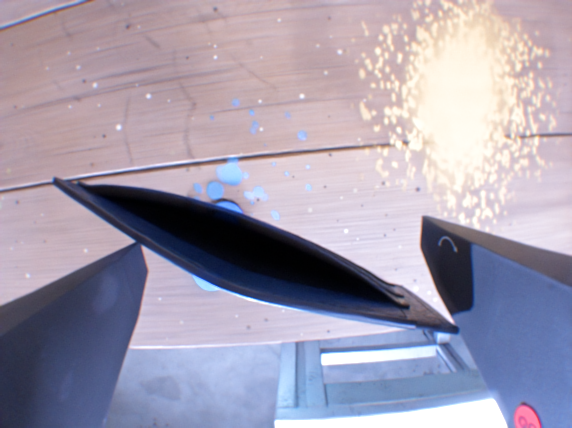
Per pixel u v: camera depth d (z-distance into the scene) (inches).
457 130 9.61
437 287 3.81
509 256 2.66
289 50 9.49
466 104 9.51
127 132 9.84
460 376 11.83
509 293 2.65
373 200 9.96
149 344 10.65
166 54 9.55
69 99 9.74
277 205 10.02
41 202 10.15
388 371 46.66
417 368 46.56
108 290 3.30
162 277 10.35
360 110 9.66
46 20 9.42
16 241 10.34
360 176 9.88
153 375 47.48
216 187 9.97
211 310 10.45
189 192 10.02
